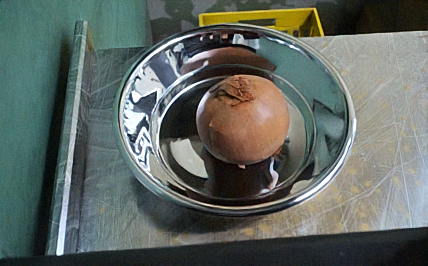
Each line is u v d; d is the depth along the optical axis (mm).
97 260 162
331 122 407
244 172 407
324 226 383
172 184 376
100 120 443
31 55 376
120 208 392
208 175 406
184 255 163
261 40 454
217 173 407
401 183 405
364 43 501
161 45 438
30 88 369
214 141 371
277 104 367
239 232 380
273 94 369
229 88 364
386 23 1499
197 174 407
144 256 163
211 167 410
